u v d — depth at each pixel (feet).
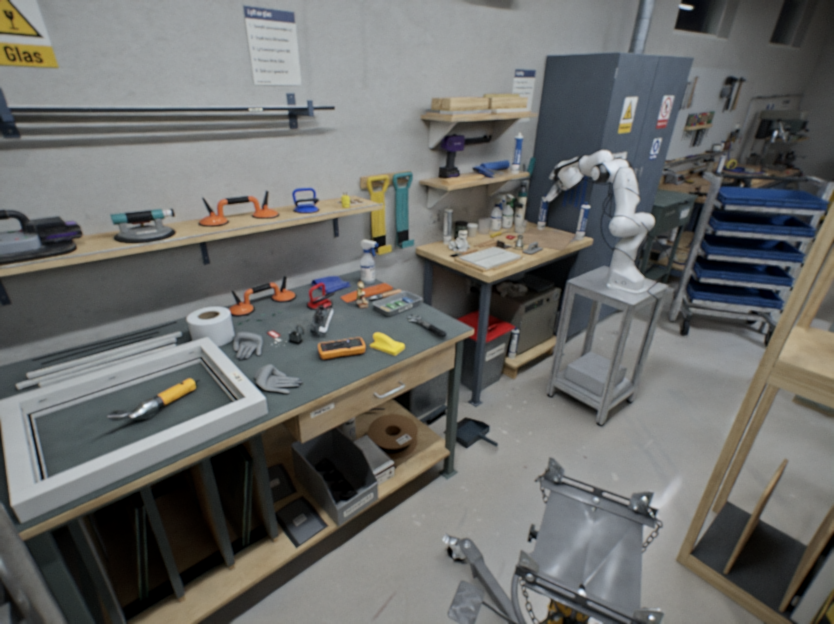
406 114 7.873
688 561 6.280
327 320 6.556
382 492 6.647
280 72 6.283
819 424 9.088
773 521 7.059
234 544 5.865
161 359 5.277
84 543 4.252
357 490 6.656
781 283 11.154
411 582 6.053
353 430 7.433
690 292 12.025
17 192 5.013
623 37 11.185
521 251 9.012
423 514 6.985
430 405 9.079
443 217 9.368
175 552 5.796
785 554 6.290
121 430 4.468
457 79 8.327
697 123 15.219
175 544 5.893
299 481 6.789
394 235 8.675
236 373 4.999
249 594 5.896
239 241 6.754
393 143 7.910
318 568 6.205
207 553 5.784
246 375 5.309
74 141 5.159
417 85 7.810
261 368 5.214
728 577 5.969
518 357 10.228
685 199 12.821
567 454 8.172
